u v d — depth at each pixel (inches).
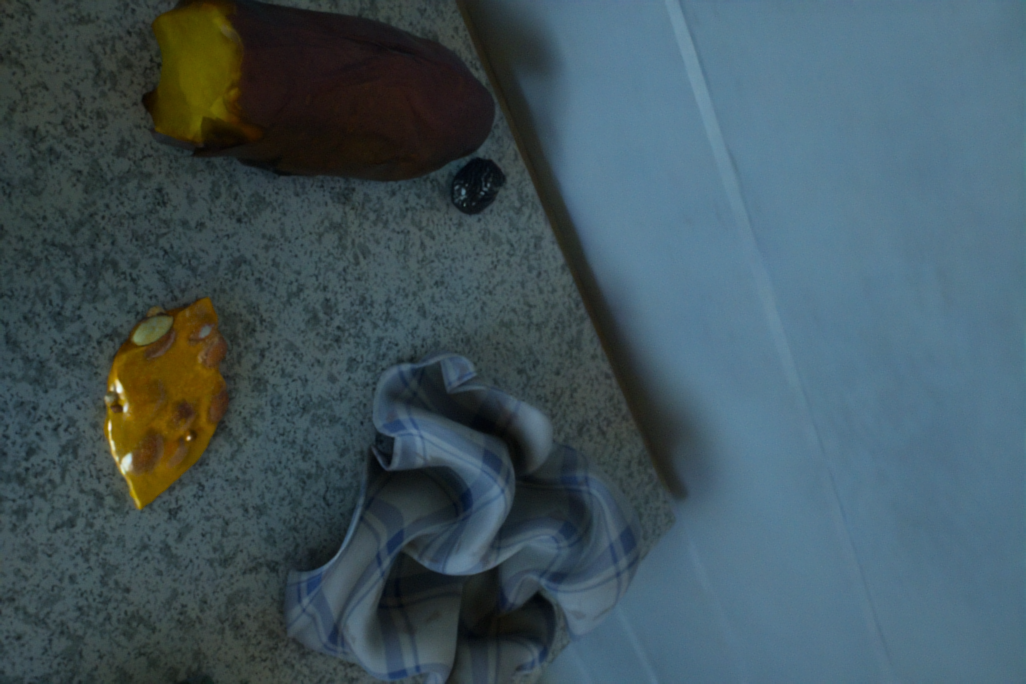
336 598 15.78
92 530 14.06
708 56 14.80
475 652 17.87
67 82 13.17
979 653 18.86
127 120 13.75
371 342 16.88
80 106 13.32
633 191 18.14
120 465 14.02
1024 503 15.54
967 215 13.10
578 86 17.48
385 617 16.96
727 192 16.30
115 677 14.53
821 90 13.63
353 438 16.85
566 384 20.17
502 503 16.67
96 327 13.78
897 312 15.09
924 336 14.98
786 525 21.25
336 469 16.69
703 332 19.20
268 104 12.93
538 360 19.56
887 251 14.50
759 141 15.07
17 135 12.84
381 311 16.94
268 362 15.62
